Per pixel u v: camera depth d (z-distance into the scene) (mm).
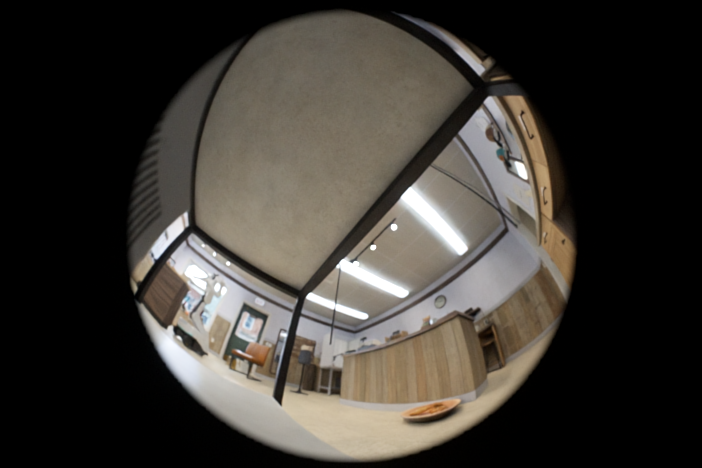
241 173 457
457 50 241
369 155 426
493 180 1571
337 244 629
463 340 878
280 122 362
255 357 2033
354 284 3770
